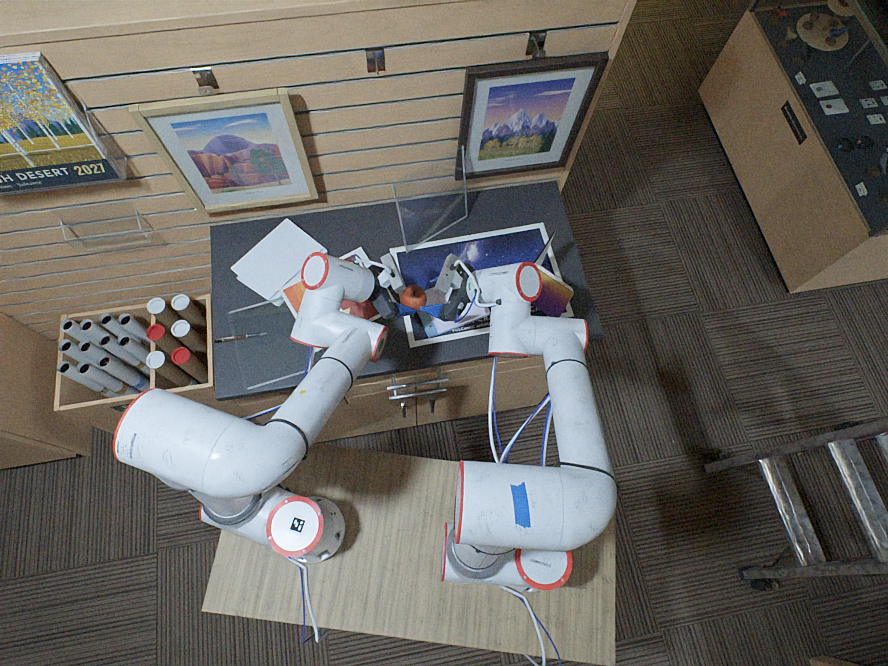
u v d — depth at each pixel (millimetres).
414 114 1337
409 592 1275
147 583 2045
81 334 1893
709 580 2111
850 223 2124
